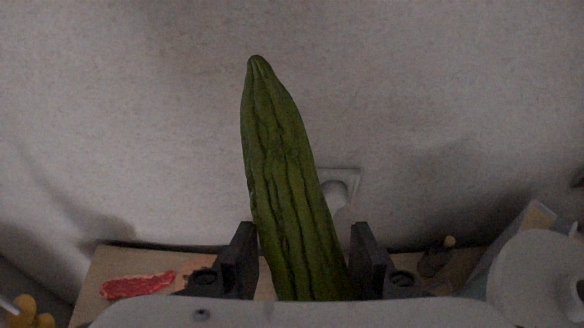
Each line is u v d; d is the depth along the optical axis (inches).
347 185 13.94
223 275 3.85
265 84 5.36
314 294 4.36
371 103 10.99
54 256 23.09
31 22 7.80
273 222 4.79
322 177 13.64
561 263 7.67
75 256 22.43
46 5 7.47
